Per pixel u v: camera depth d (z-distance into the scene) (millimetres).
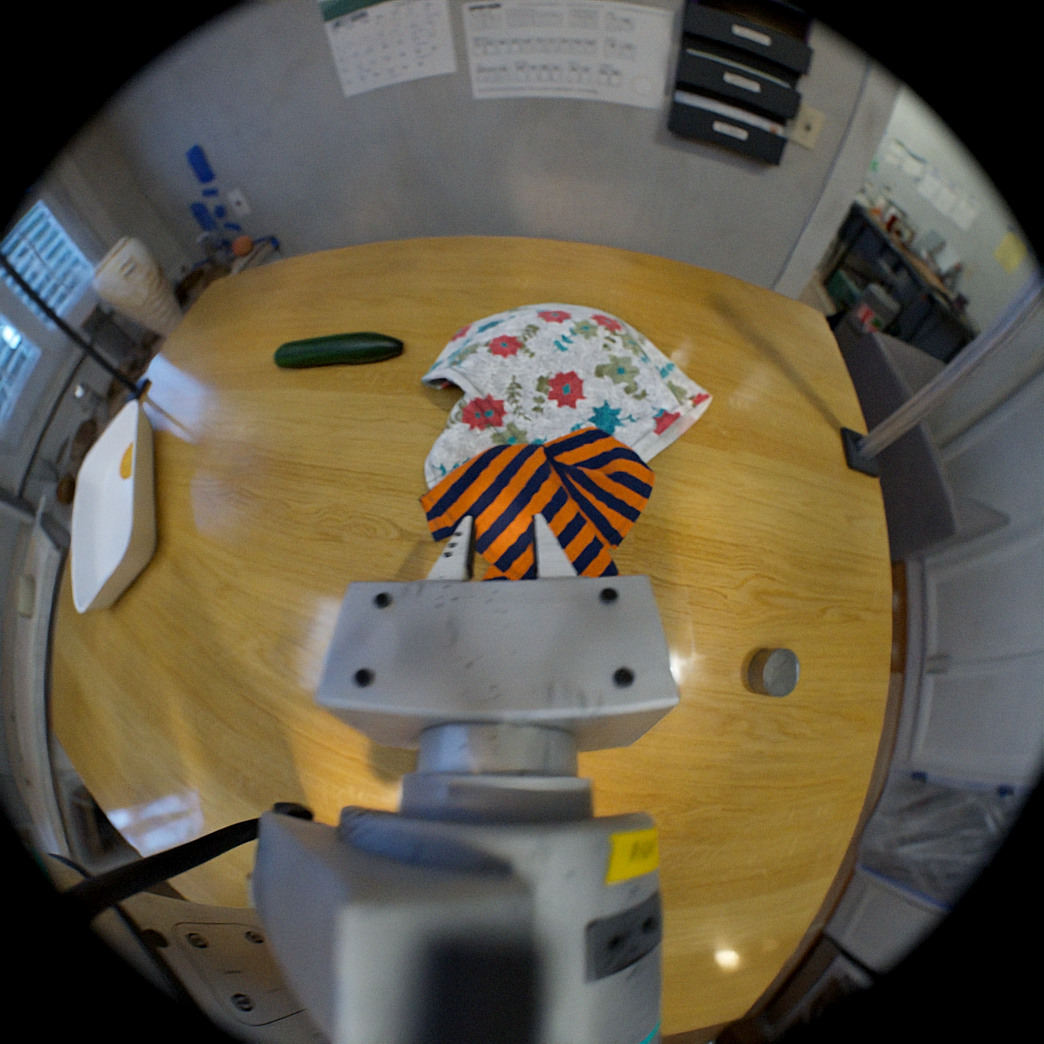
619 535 305
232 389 415
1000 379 389
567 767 89
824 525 303
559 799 75
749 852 202
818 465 326
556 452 333
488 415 319
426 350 400
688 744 251
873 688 239
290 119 426
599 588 117
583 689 92
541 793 75
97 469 365
